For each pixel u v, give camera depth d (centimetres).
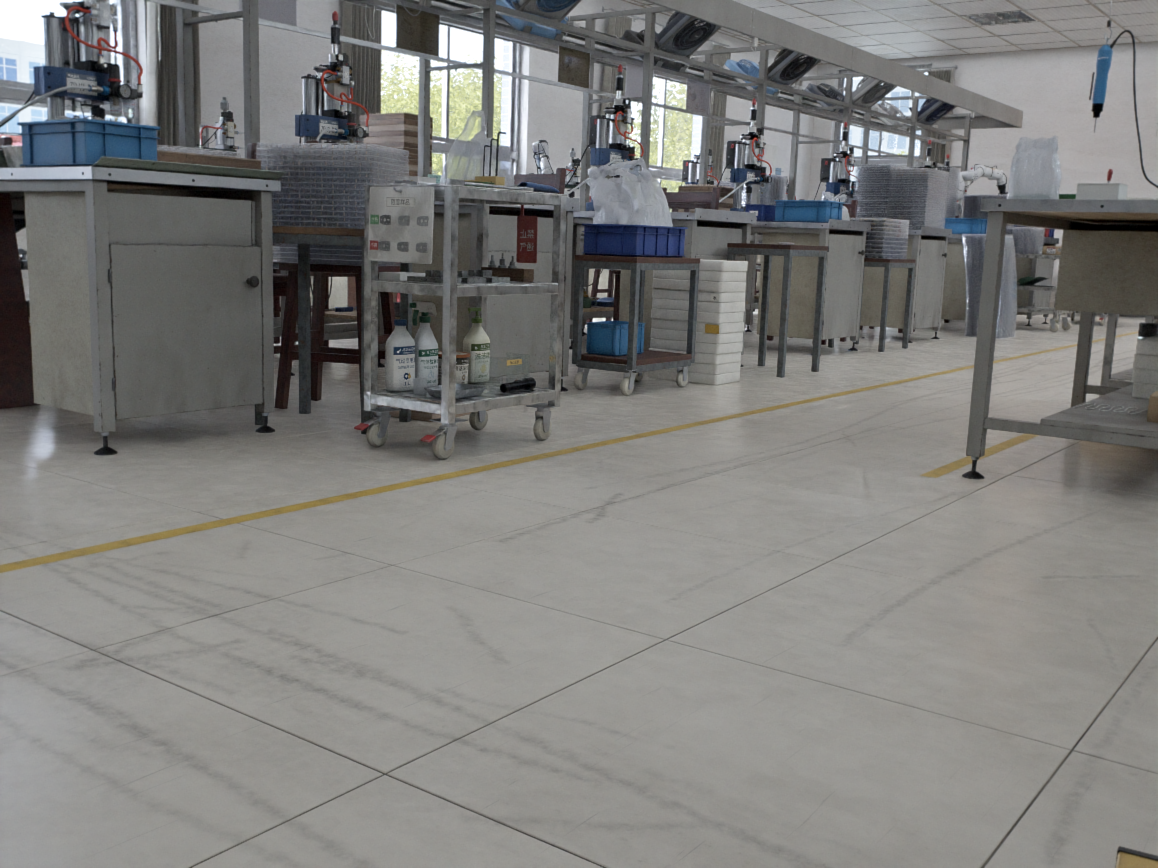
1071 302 361.3
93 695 150.1
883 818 124.6
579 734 143.2
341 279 676.4
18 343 380.8
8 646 166.4
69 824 117.7
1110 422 299.8
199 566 208.9
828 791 130.4
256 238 339.9
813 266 658.0
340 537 231.9
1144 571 226.9
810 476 310.0
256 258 337.7
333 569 209.8
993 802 129.1
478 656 168.7
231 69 750.5
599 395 458.4
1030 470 329.4
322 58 808.8
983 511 275.0
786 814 124.8
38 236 320.7
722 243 559.0
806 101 1027.9
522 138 1000.2
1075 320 1118.3
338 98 471.4
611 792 128.4
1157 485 313.9
